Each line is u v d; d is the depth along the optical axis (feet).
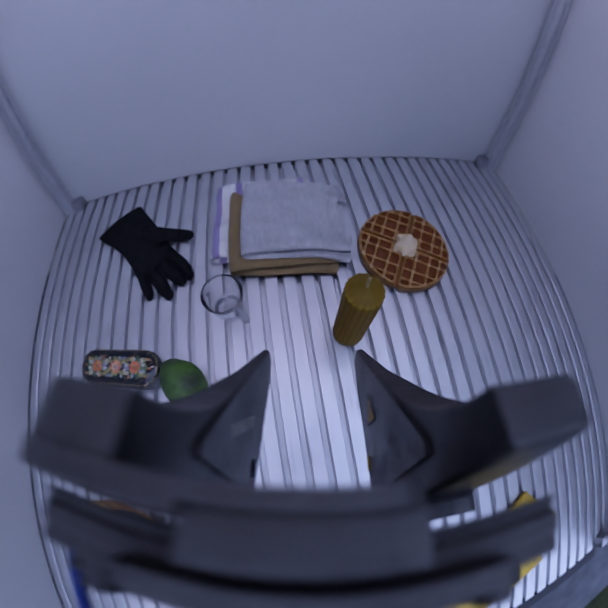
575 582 2.232
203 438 0.202
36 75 0.896
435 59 1.389
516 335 1.552
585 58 0.823
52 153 1.454
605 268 1.267
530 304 1.647
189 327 1.556
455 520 1.115
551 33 0.918
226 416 0.258
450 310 1.618
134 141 1.647
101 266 1.700
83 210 1.935
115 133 1.537
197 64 1.287
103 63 1.066
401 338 1.540
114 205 1.982
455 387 1.442
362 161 2.144
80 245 1.778
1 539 0.583
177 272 1.654
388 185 2.034
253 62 1.356
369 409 0.378
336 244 1.696
